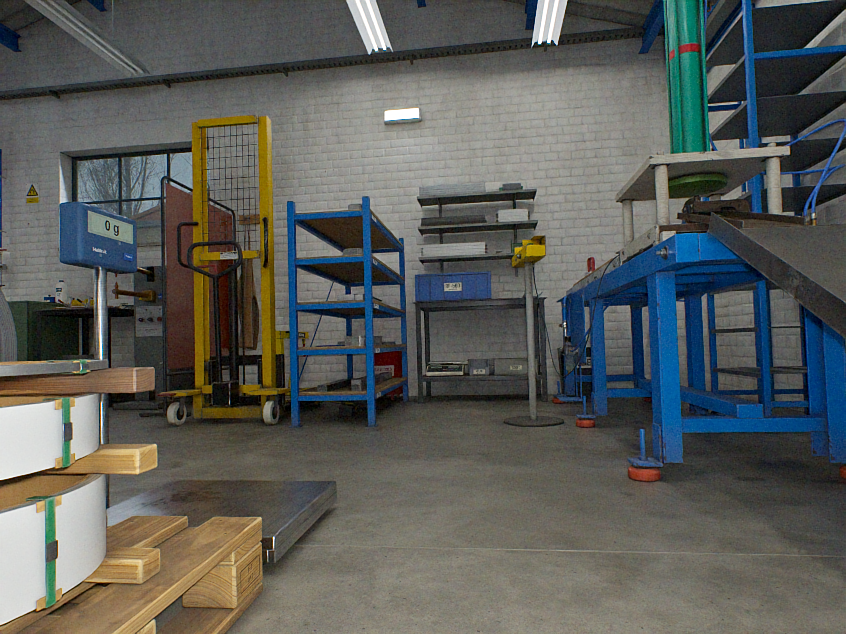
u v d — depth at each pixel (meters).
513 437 2.597
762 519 1.350
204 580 0.921
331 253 4.945
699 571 1.063
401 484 1.787
